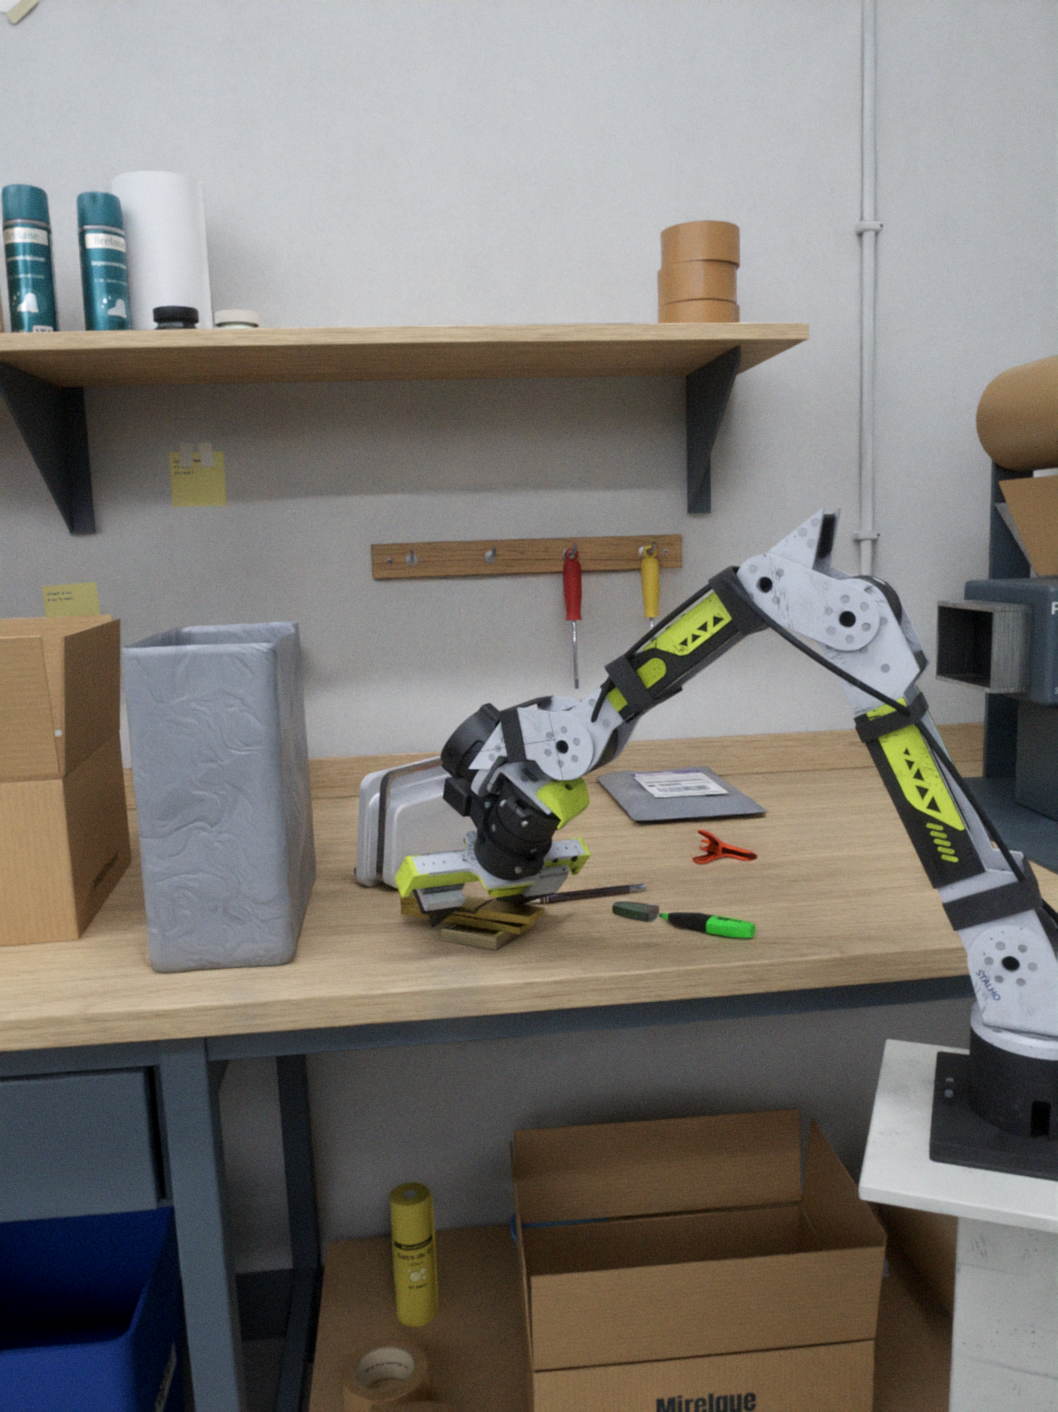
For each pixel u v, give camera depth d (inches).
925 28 61.80
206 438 60.60
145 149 58.01
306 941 40.49
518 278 61.27
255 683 36.56
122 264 52.84
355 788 63.48
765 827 54.13
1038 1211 26.91
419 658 63.81
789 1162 59.28
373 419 61.50
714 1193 59.03
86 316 52.73
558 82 59.95
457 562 62.62
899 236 63.40
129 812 61.44
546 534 63.60
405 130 59.40
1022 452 55.40
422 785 47.63
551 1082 68.75
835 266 63.23
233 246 59.26
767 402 63.95
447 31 58.88
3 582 60.46
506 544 62.79
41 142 57.35
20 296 50.84
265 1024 35.50
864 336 63.37
